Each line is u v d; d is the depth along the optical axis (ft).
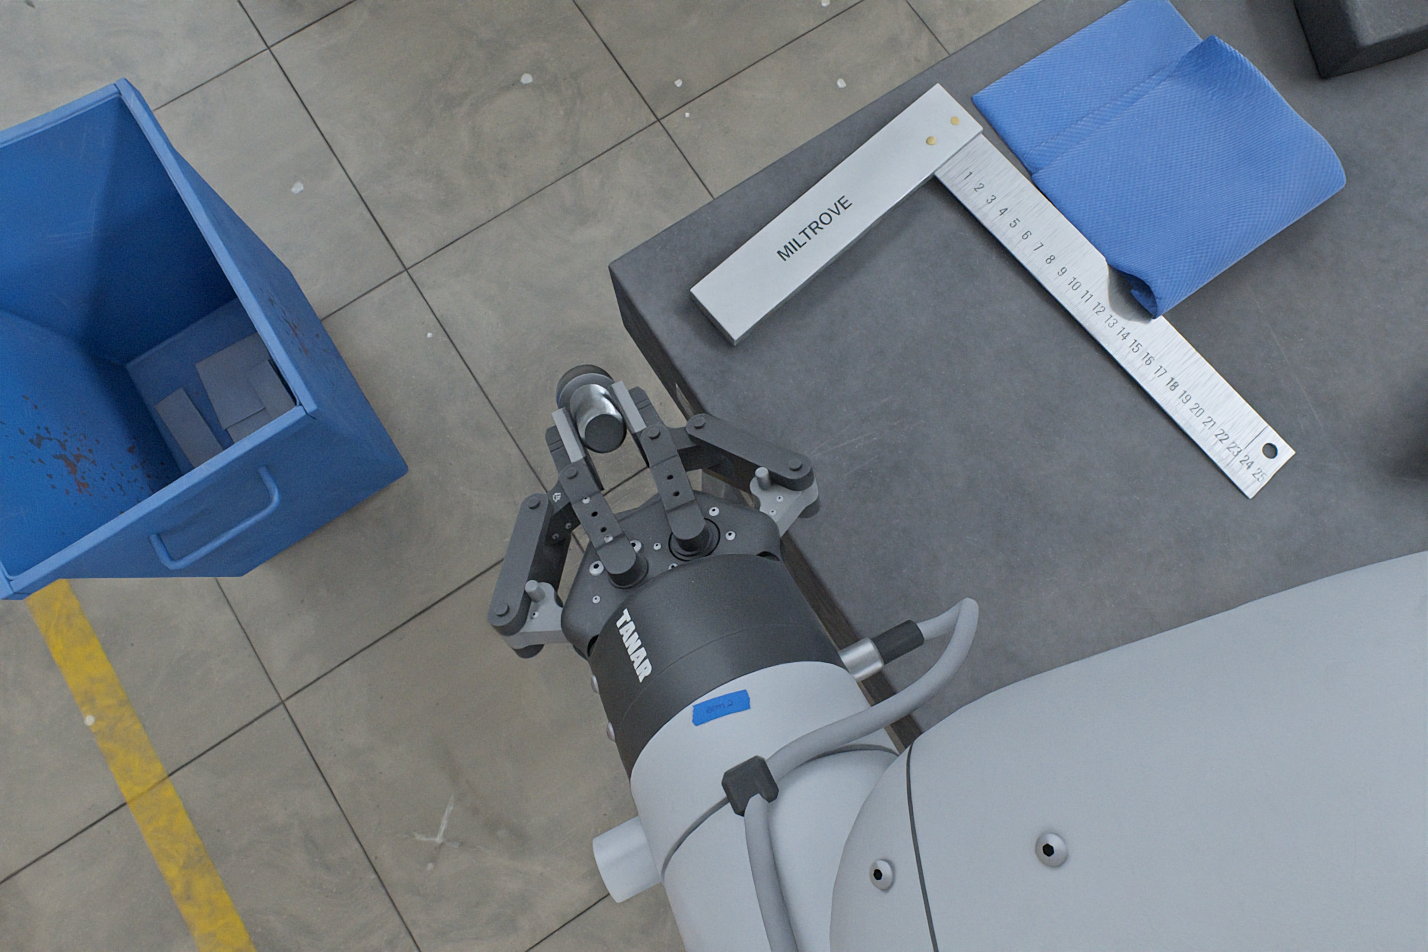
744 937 0.622
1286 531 1.533
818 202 1.603
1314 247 1.636
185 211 3.669
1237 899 0.293
